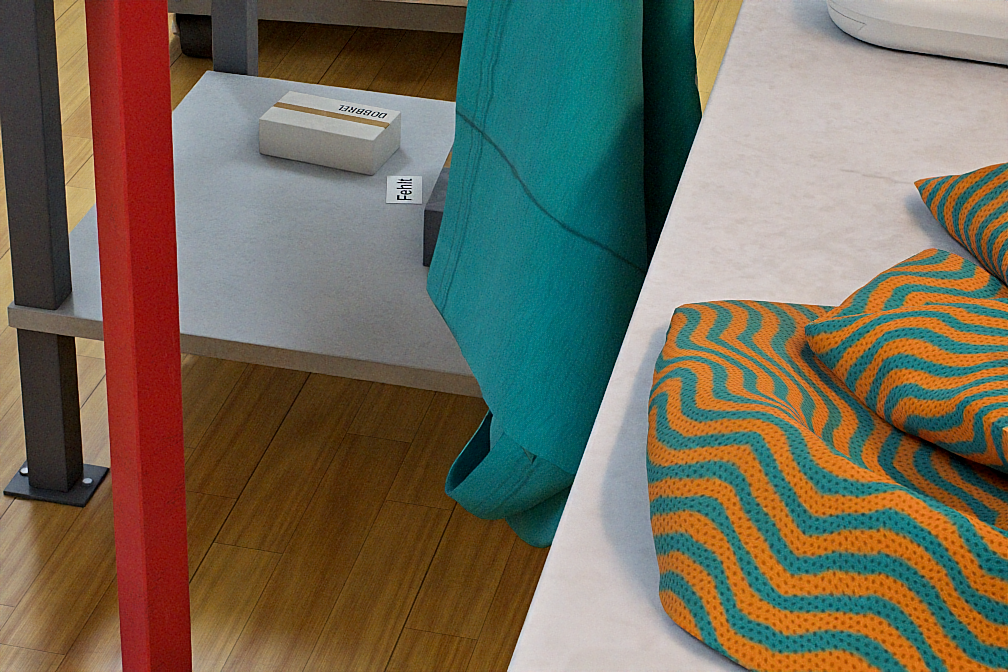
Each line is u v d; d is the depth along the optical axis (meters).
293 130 2.283
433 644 1.954
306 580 2.026
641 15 0.943
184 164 2.283
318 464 2.187
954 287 0.628
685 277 0.656
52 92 1.940
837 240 0.680
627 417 0.590
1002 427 0.525
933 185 0.689
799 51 0.803
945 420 0.550
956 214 0.672
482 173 1.009
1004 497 0.561
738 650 0.500
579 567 0.532
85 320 2.013
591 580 0.528
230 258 2.118
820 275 0.661
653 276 0.656
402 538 2.087
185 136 2.339
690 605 0.509
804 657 0.495
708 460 0.524
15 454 2.181
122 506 1.293
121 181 1.176
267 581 2.022
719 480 0.519
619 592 0.524
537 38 0.951
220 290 2.065
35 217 1.977
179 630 1.337
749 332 0.607
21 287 2.017
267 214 2.197
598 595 0.523
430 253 2.110
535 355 0.975
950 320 0.580
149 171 1.181
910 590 0.490
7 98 1.925
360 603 2.000
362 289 2.077
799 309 0.633
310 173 2.277
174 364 1.248
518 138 0.975
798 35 0.816
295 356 1.984
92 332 2.018
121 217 1.188
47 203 1.969
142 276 1.207
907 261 0.640
